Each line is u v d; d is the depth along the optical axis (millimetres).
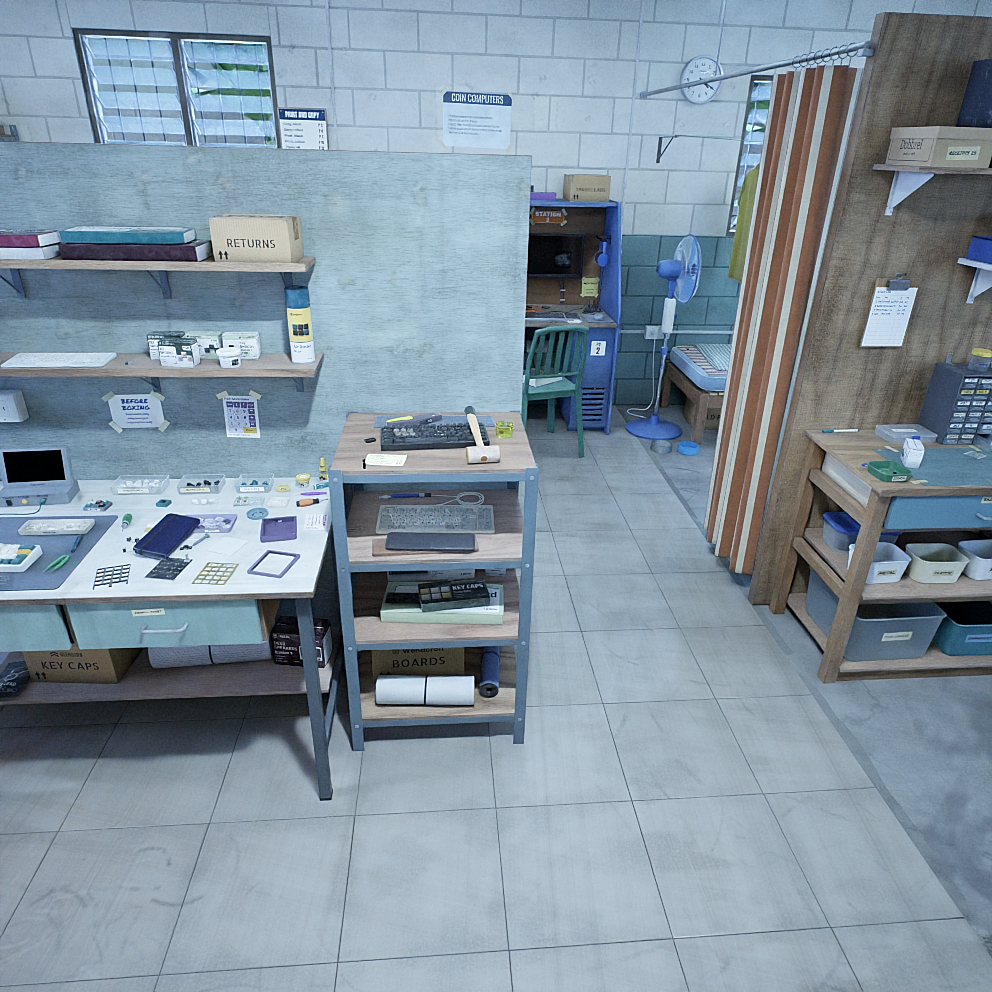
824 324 2449
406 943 1690
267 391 2130
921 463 2360
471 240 1986
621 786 2122
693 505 3807
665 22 4200
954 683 2575
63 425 2124
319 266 1983
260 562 1799
